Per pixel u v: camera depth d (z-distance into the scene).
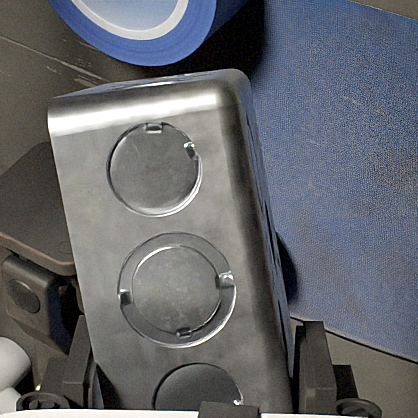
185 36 0.544
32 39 0.680
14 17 0.677
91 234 0.264
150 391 0.270
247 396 0.270
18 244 0.663
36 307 0.701
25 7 0.666
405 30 0.528
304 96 0.588
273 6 0.562
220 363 0.268
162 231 0.264
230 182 0.262
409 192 0.589
